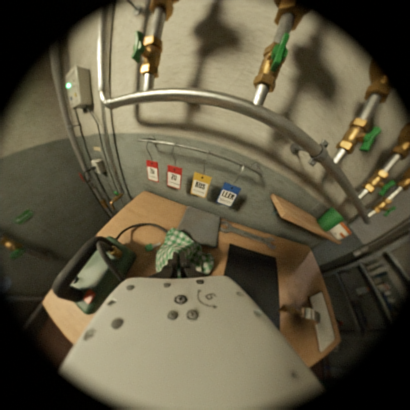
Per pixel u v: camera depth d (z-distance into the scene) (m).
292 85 0.071
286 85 0.077
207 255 0.231
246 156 0.228
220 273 0.226
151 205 0.347
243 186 0.291
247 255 0.283
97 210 0.622
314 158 0.101
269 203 0.304
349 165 0.102
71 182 0.318
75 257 0.059
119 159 0.325
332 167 0.088
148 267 0.189
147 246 0.227
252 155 0.221
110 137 0.249
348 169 0.109
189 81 0.120
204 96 0.092
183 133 0.223
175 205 0.383
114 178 0.425
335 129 0.080
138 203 0.334
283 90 0.087
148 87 0.084
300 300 0.155
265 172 0.240
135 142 0.260
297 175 0.206
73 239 0.373
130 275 0.157
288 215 0.189
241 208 0.353
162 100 0.105
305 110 0.095
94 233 0.608
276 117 0.086
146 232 0.260
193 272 0.082
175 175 0.254
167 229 0.293
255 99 0.081
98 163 0.324
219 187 0.317
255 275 0.229
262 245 0.331
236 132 0.193
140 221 0.281
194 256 0.218
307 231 0.332
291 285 0.203
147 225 0.279
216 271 0.229
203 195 0.278
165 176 0.339
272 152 0.197
